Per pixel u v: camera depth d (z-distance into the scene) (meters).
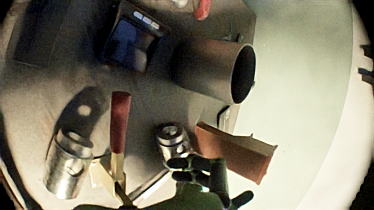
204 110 0.428
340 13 0.330
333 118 0.398
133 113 0.274
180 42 0.301
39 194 0.167
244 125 0.616
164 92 0.312
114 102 0.187
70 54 0.174
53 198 0.187
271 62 0.532
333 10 0.346
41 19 0.124
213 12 0.347
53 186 0.144
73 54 0.177
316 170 0.432
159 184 0.369
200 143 0.421
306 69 0.453
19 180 0.140
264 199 0.559
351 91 0.348
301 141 0.476
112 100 0.188
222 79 0.241
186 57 0.278
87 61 0.194
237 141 0.356
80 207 0.071
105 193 0.267
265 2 0.510
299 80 0.473
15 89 0.128
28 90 0.143
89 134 0.223
